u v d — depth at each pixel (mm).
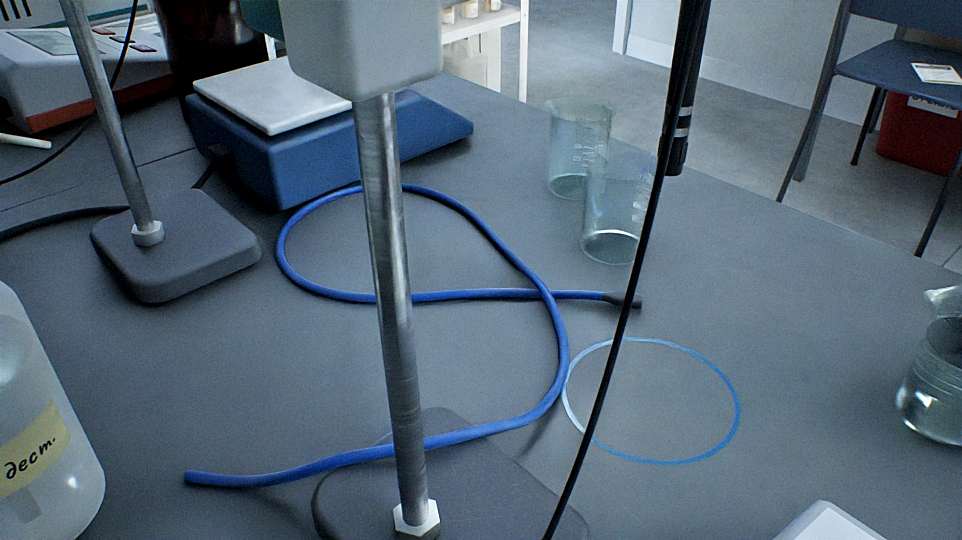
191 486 364
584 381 422
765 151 2639
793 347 443
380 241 222
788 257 522
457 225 563
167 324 469
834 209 2301
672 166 328
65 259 532
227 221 530
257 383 424
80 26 420
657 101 3029
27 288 503
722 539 336
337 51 173
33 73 672
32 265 526
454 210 581
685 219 566
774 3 2880
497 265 518
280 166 549
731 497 355
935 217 1947
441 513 324
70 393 419
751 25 2988
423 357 440
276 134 546
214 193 609
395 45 179
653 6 3295
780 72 2978
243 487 358
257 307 482
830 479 363
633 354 440
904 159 2531
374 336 457
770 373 425
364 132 201
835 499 353
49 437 311
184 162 657
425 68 189
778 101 3012
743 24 3012
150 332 463
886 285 493
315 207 585
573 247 536
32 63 670
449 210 581
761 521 344
